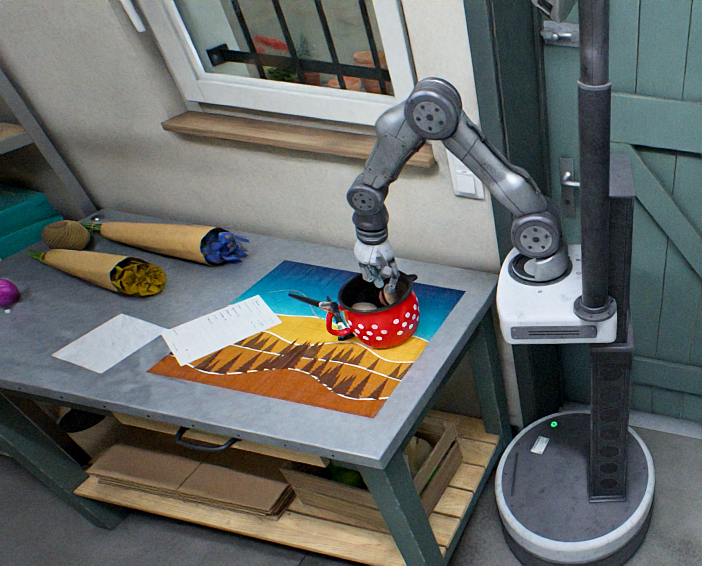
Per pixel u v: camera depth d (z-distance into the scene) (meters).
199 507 1.596
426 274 1.489
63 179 1.568
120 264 1.406
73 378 1.148
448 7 1.102
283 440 1.066
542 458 1.764
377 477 1.152
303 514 1.610
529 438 1.821
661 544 1.811
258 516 1.580
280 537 1.541
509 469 1.726
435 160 1.339
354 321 1.192
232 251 1.496
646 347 1.987
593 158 0.869
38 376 1.147
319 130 1.410
